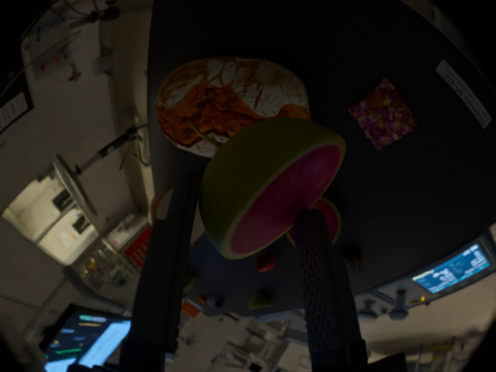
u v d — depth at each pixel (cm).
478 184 13.5
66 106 145.2
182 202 8.3
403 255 26.9
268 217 9.2
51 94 119.9
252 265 57.7
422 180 18.9
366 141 20.8
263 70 17.7
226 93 19.2
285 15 15.9
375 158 21.4
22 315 149.1
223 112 21.0
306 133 7.0
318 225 10.2
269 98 18.1
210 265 78.4
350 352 5.9
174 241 7.0
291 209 10.7
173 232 7.2
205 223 8.7
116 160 269.4
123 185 319.2
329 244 9.5
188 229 7.7
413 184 20.0
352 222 29.3
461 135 12.7
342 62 16.6
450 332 134.9
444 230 19.9
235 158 7.4
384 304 49.4
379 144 19.2
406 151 18.4
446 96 11.9
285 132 7.1
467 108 10.7
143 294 5.5
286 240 41.3
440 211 19.1
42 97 112.1
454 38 29.2
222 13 18.5
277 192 7.9
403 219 23.6
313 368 7.1
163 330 5.0
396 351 236.3
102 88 173.4
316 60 18.0
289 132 7.0
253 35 19.2
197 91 20.8
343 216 29.6
